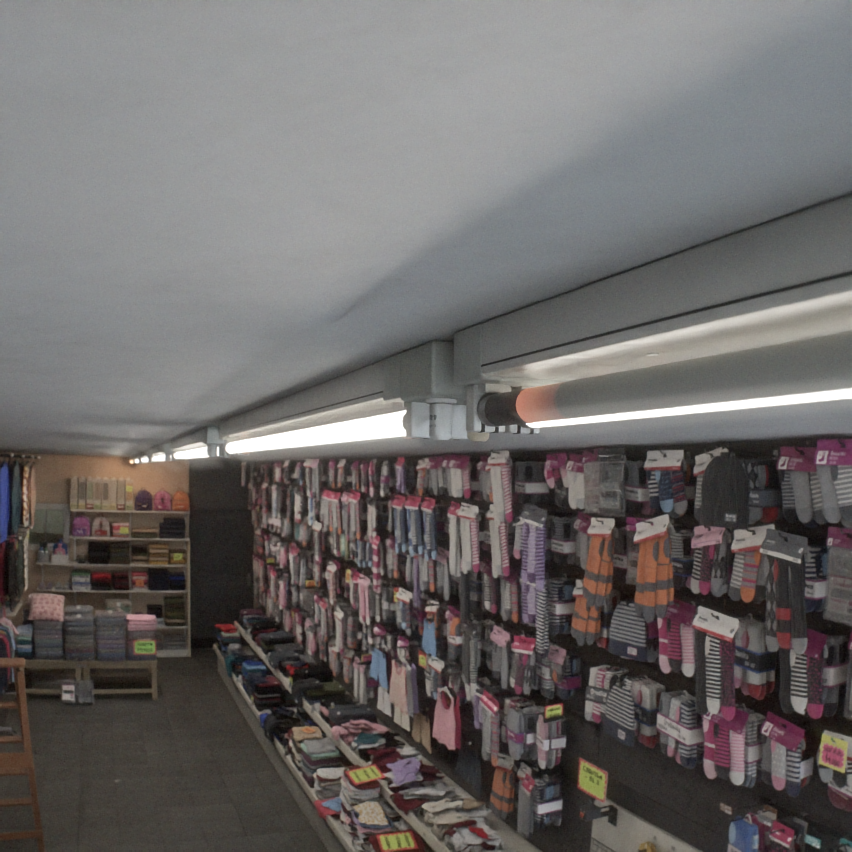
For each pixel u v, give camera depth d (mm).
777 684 2354
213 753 6437
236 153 273
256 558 9864
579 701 3437
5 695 7039
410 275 455
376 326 619
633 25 180
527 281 462
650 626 2847
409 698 4780
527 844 3689
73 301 520
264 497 8968
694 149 256
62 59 195
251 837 4826
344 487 6417
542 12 178
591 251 393
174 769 5968
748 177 277
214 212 340
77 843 4426
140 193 311
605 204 321
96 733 6640
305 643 8064
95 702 7594
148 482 10235
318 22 185
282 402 1222
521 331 533
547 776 3445
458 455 4329
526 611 3632
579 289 468
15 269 426
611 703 2913
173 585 9986
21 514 7651
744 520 2240
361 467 6052
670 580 2539
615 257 402
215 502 10570
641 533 2683
